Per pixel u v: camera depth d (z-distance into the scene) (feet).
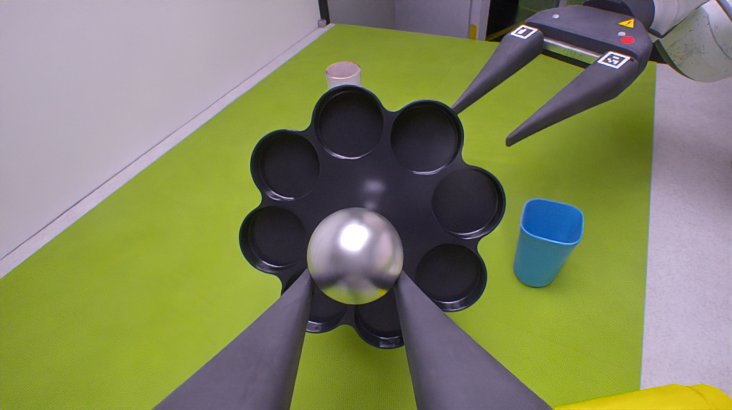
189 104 2.768
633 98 2.549
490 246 1.813
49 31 1.924
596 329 1.498
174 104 2.662
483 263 0.866
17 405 1.473
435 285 0.924
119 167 2.442
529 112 2.533
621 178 2.050
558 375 1.393
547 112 1.097
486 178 0.884
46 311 1.761
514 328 1.528
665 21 1.265
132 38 2.291
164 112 2.612
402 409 1.357
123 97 2.342
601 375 1.380
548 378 1.388
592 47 1.215
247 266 1.847
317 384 1.440
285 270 0.902
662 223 1.827
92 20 2.079
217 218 2.087
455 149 0.880
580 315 1.542
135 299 1.768
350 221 0.526
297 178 0.914
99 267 1.917
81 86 2.122
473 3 4.233
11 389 1.519
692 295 1.564
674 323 1.491
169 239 2.009
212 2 2.700
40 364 1.583
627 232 1.804
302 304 0.492
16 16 1.796
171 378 1.500
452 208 0.898
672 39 1.459
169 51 2.520
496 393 0.311
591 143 2.267
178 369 1.523
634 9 1.204
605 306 1.560
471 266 0.912
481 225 0.898
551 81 2.776
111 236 2.058
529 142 2.319
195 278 1.823
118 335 1.647
